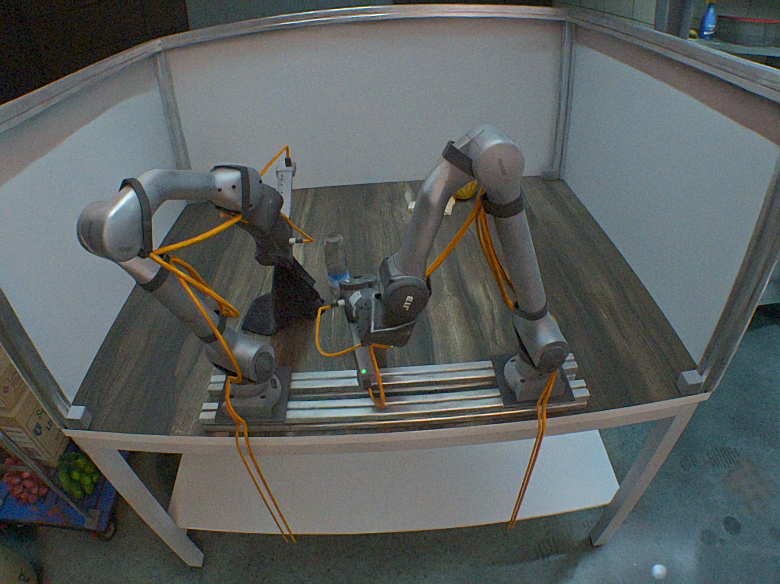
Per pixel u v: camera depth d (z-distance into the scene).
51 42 1.662
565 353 0.763
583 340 0.994
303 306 1.038
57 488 1.100
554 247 1.297
